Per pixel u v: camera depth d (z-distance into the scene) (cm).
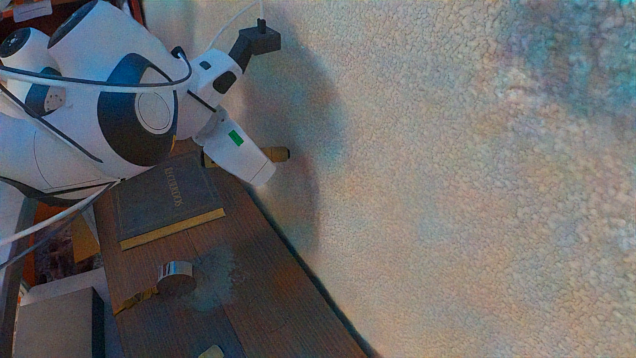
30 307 99.5
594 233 21.4
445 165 31.0
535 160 23.6
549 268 25.2
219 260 70.5
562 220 23.2
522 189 25.2
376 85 35.3
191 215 75.8
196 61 43.7
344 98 40.9
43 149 29.5
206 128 47.1
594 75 18.5
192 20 86.6
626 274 20.1
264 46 44.3
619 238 20.0
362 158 41.9
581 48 18.7
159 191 81.5
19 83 50.0
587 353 24.1
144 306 61.2
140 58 31.5
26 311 98.2
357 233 49.4
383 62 33.4
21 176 29.6
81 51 28.5
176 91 37.8
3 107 50.5
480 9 23.2
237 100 76.0
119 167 29.8
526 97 22.7
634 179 18.3
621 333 21.3
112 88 23.9
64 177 30.3
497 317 31.4
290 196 67.7
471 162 28.5
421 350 45.0
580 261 22.8
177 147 101.8
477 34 24.1
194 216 75.8
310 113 49.4
